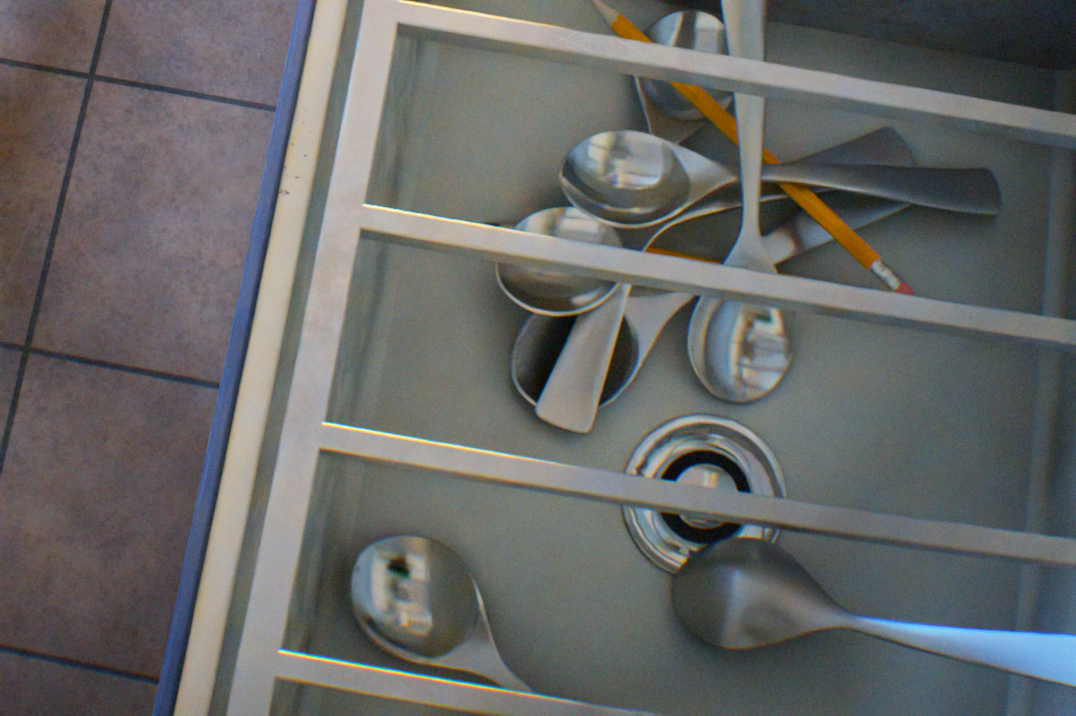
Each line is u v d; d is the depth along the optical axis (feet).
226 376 1.943
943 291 2.552
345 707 2.365
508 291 2.475
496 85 2.683
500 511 2.458
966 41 2.643
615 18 2.655
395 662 2.386
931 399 2.496
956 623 2.379
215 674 1.836
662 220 2.482
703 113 2.592
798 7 2.651
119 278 4.344
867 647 2.373
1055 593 2.337
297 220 2.010
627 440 2.489
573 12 2.722
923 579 2.404
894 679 2.355
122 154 4.457
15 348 4.286
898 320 1.914
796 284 1.921
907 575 2.407
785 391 2.507
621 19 2.654
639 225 2.477
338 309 1.923
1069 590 2.301
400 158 2.626
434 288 2.575
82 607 4.062
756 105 2.511
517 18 2.721
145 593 4.072
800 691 2.354
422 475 2.478
